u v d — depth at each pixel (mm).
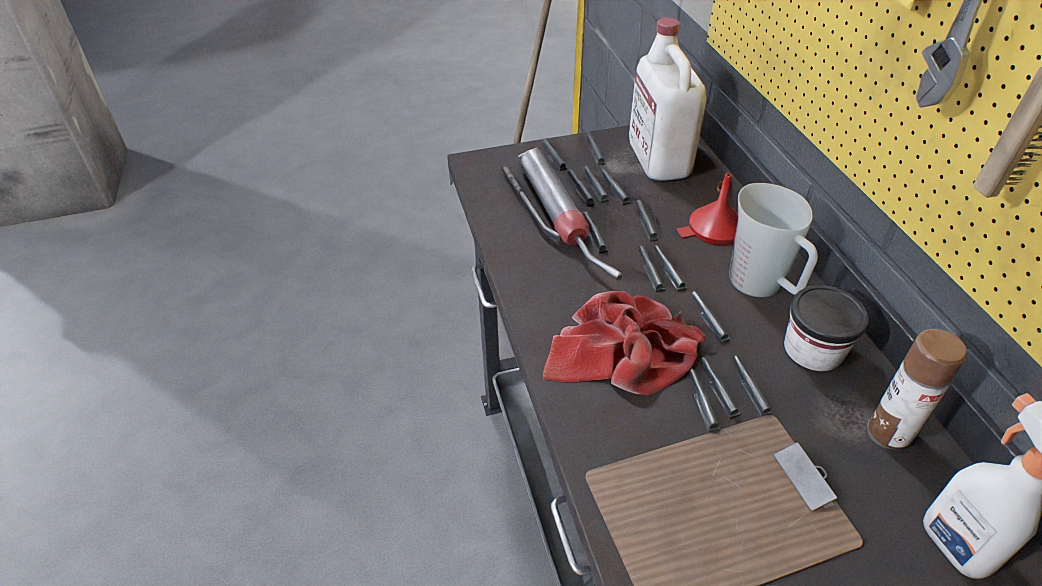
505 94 3567
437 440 2106
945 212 985
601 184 1534
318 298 2540
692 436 1073
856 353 1186
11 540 1885
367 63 3826
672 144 1470
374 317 2470
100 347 2383
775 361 1176
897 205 1074
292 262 2680
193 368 2313
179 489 1996
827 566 925
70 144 2713
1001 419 984
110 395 2236
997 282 921
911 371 953
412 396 2224
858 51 1089
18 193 2785
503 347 2365
